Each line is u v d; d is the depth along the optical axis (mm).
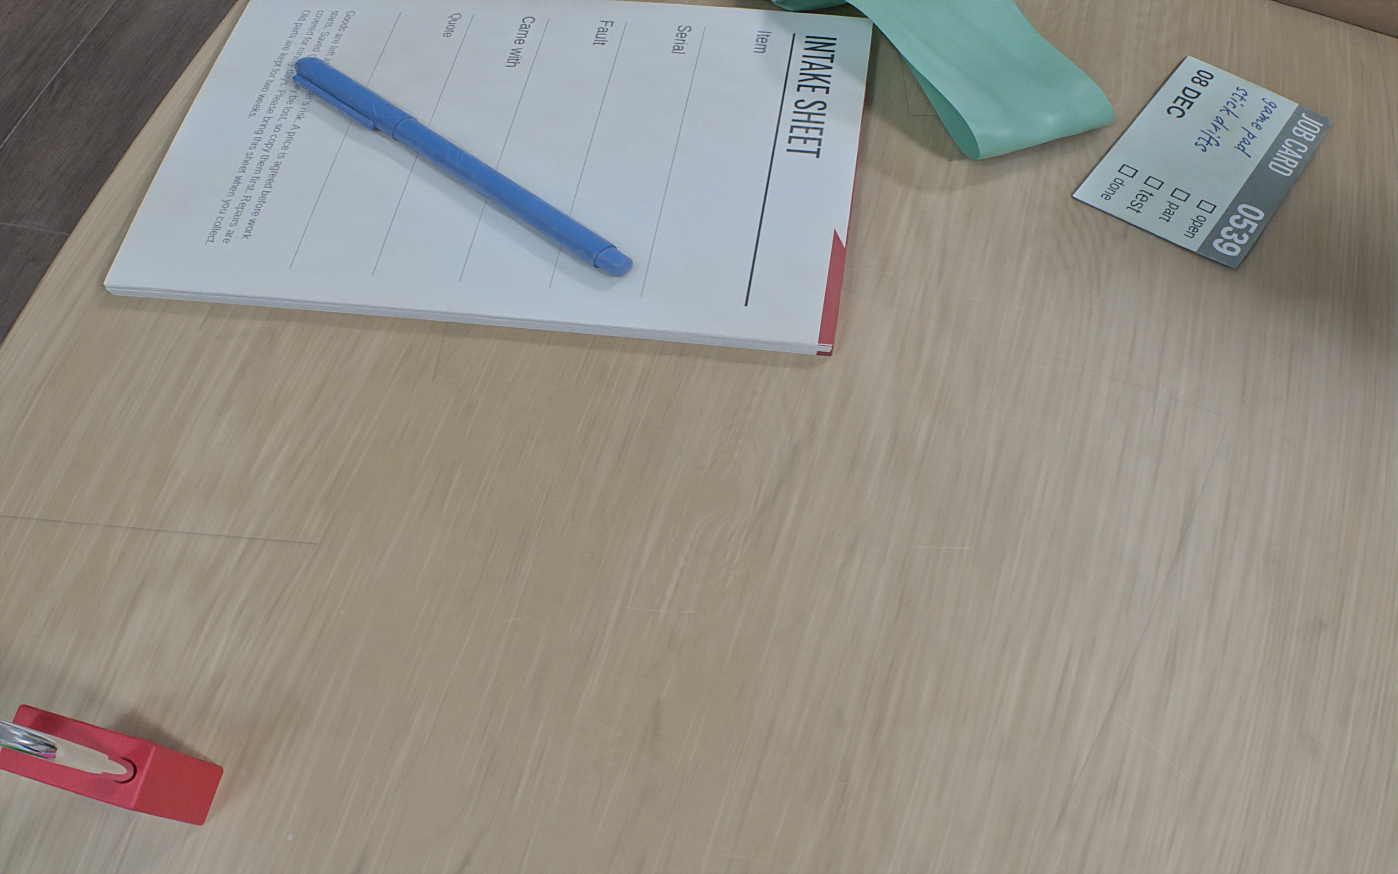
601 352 369
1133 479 351
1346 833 303
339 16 425
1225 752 314
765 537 343
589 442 356
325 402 362
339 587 336
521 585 337
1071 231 390
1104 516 346
